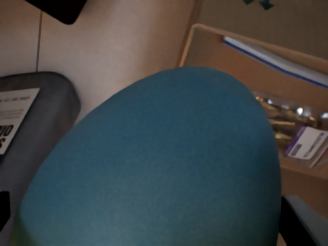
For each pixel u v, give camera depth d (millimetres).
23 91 453
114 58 446
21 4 422
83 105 501
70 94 472
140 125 86
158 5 396
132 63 447
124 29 420
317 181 503
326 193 494
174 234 80
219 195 82
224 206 82
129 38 426
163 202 80
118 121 89
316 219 96
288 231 98
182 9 394
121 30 422
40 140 416
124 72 457
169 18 403
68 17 386
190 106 87
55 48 451
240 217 84
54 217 86
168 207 80
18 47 459
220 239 82
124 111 90
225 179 83
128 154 84
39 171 99
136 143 84
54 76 466
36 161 407
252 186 86
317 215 98
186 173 82
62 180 88
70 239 83
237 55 414
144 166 82
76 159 89
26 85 461
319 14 310
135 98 92
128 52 438
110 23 418
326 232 90
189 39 282
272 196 91
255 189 86
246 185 85
